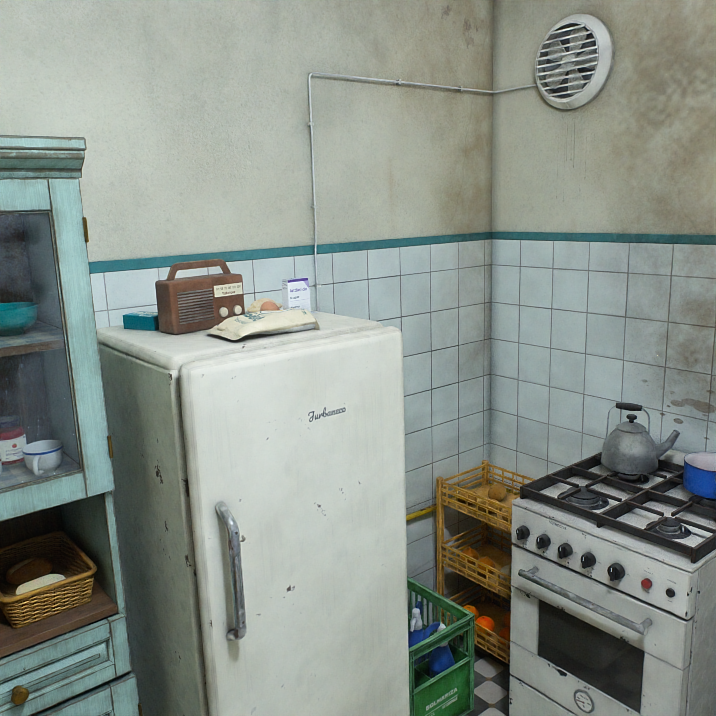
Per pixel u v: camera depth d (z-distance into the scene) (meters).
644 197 2.276
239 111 2.031
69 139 1.349
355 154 2.314
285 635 1.604
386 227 2.444
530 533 2.109
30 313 1.499
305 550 1.604
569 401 2.621
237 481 1.461
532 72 2.528
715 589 1.831
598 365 2.500
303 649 1.645
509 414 2.860
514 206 2.684
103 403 1.483
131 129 1.845
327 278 2.308
